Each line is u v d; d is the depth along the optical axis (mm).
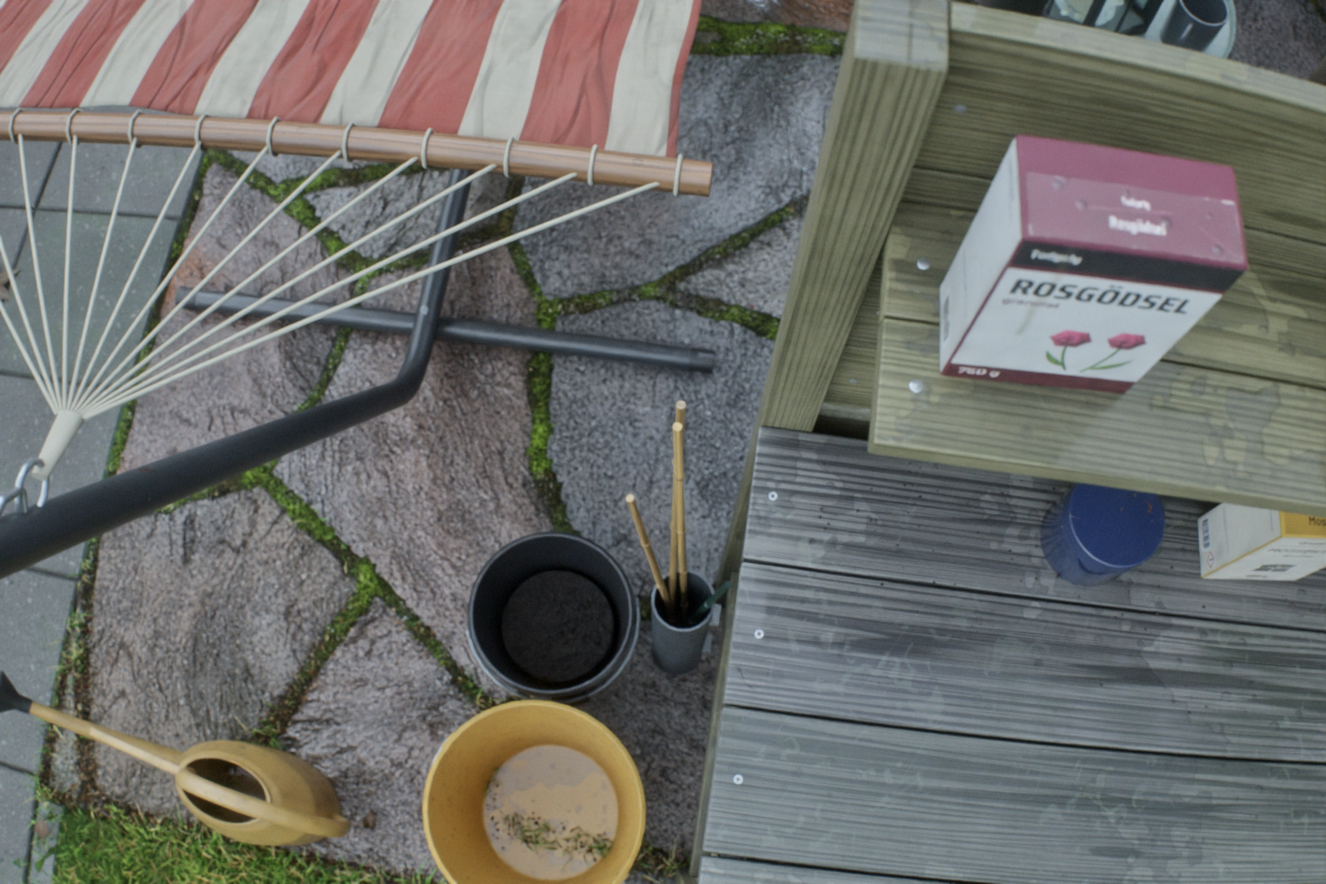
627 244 2000
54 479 1881
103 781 1718
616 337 1947
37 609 1808
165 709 1757
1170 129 550
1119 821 882
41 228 2040
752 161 2050
